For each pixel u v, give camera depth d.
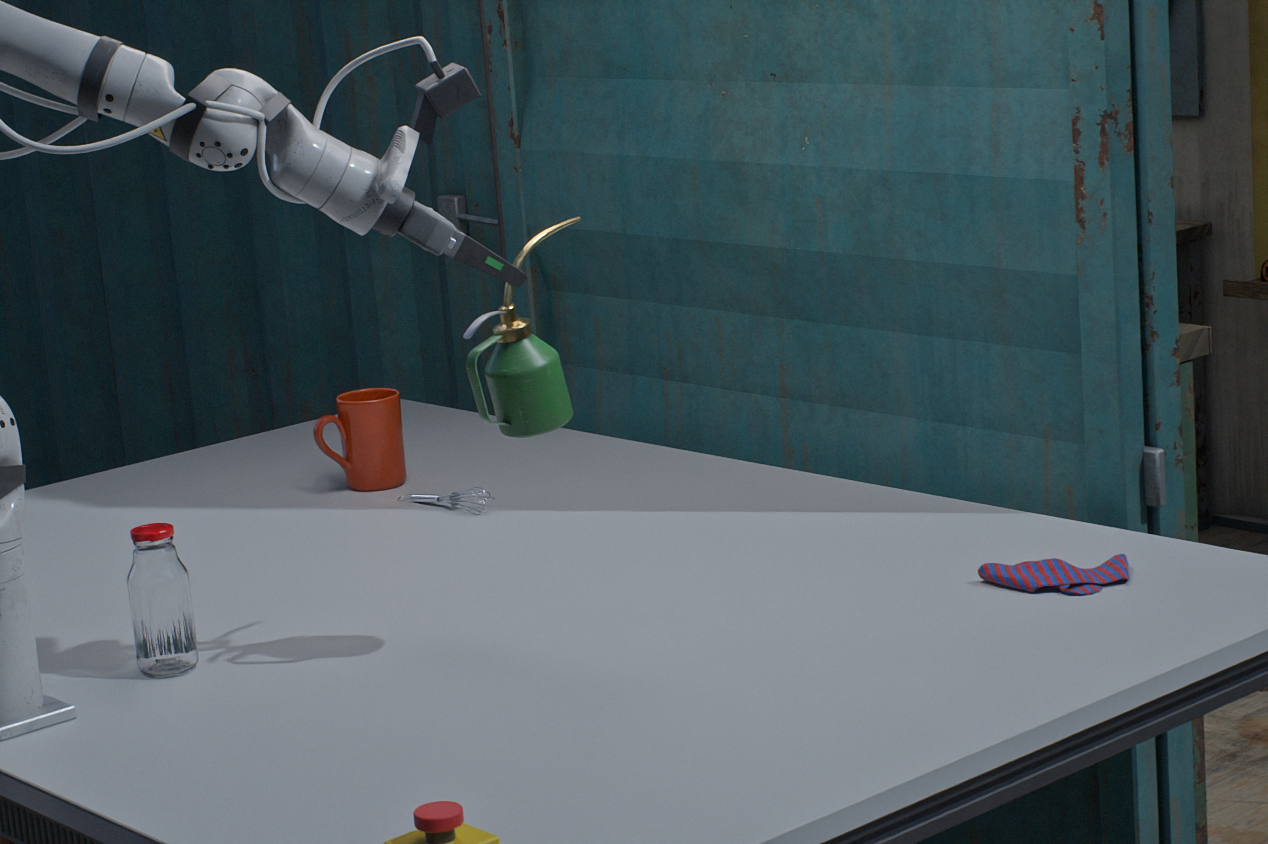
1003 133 3.116
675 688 2.578
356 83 4.226
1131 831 3.165
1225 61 5.841
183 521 3.407
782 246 3.429
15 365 5.389
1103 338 3.040
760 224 3.453
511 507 3.339
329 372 4.518
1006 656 2.592
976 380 3.252
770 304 3.504
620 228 3.675
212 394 4.772
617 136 3.650
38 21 2.506
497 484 3.466
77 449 5.225
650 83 3.604
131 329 4.957
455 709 2.569
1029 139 3.085
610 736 2.455
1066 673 2.526
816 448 3.477
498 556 3.113
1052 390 3.159
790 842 2.195
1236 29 5.805
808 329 3.465
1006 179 3.110
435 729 2.515
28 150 2.562
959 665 2.576
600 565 3.038
